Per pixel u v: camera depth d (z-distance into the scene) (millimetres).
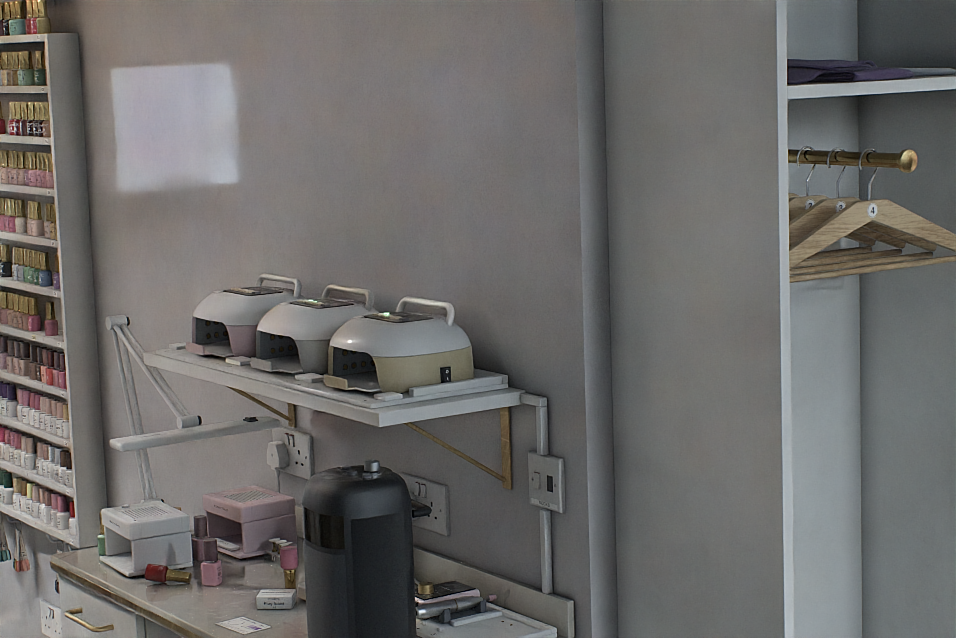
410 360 3141
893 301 3299
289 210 3783
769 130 2738
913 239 3115
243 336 3549
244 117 3892
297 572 3602
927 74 2979
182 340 4230
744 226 2801
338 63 3575
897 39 3230
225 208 4001
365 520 2932
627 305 3040
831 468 3364
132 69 4292
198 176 4085
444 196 3335
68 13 4542
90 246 4575
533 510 3218
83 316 4581
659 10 2903
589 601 3117
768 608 2846
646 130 2957
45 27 4522
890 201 2987
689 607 2994
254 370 3433
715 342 2879
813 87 2754
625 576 3117
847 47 3291
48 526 4790
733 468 2876
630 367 3050
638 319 3021
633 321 3032
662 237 2953
